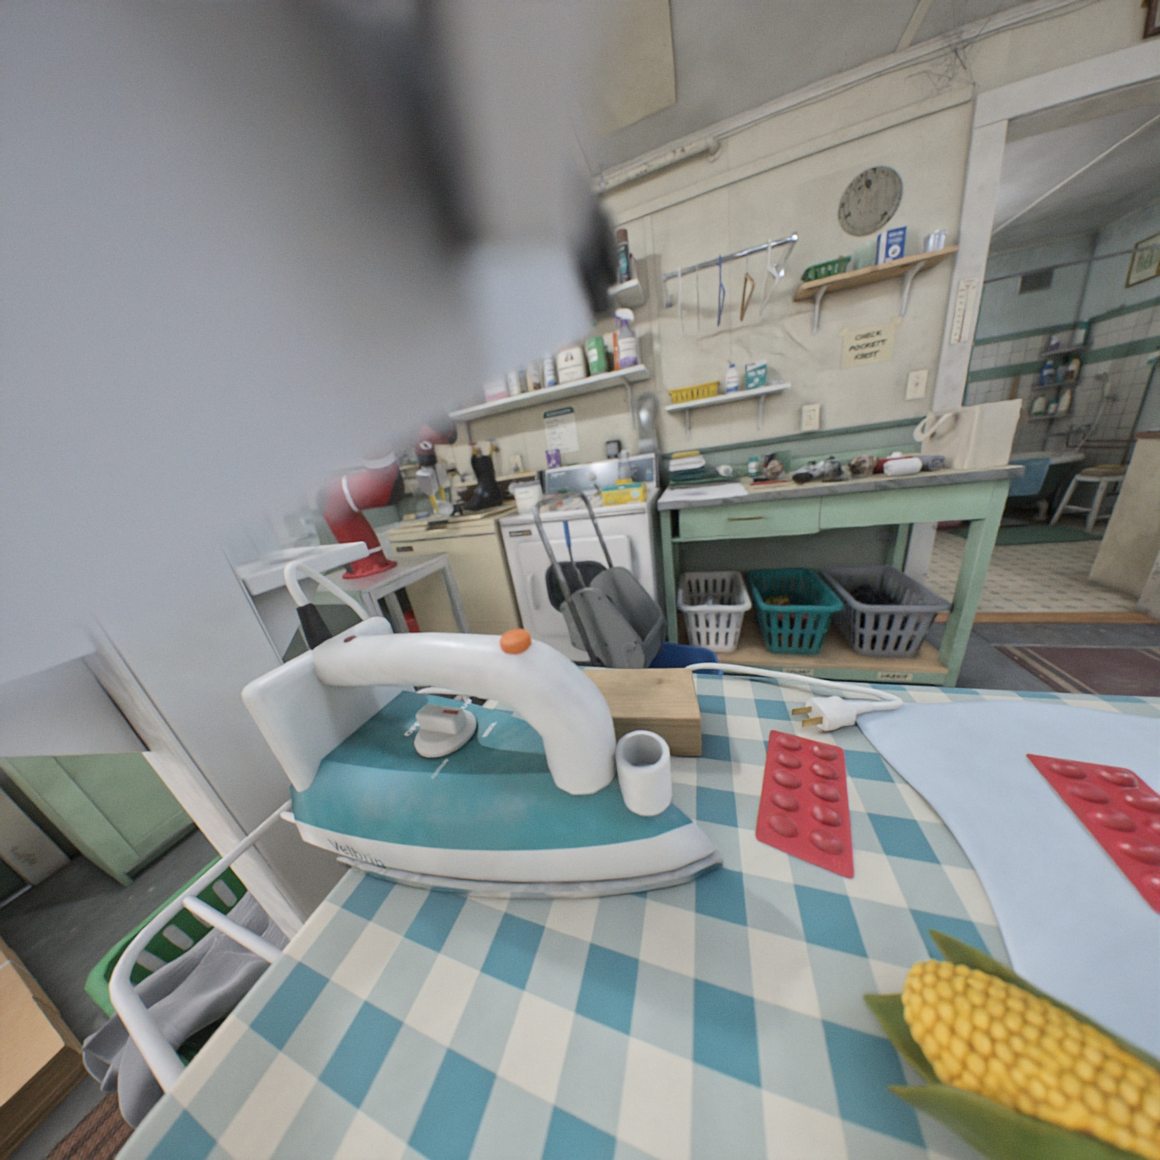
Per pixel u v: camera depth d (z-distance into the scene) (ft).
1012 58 3.576
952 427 3.820
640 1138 0.369
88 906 3.395
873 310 4.754
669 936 0.536
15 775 3.176
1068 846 0.549
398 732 0.759
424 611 6.345
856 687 0.923
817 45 3.647
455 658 0.577
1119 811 0.575
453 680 0.575
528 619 5.694
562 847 0.585
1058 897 0.493
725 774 0.791
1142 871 0.495
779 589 6.185
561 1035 0.454
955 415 3.712
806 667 4.928
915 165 4.127
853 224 4.482
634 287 4.958
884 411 5.123
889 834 0.620
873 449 5.335
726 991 0.470
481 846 0.602
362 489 3.943
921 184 4.171
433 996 0.508
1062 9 3.335
